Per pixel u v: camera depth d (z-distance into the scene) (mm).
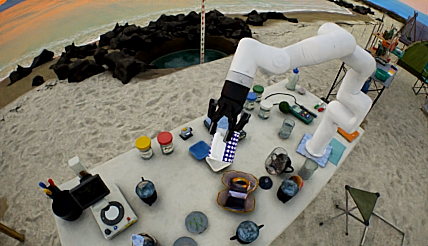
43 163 1606
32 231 1117
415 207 1417
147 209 731
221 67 3091
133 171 850
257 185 840
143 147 829
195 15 5202
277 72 491
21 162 1566
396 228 1281
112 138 1921
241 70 495
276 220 726
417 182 1643
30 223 1159
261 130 1083
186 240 658
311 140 958
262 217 735
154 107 2303
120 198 716
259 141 1024
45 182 1464
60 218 643
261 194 809
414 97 3198
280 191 759
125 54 3096
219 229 696
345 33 478
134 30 4054
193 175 860
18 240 988
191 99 2445
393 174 1739
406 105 2873
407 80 3852
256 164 920
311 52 510
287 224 715
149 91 2533
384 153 1964
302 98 1338
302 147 995
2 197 1237
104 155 1761
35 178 1471
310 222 1408
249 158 943
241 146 994
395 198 1521
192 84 2689
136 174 840
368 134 2190
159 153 933
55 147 1767
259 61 488
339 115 754
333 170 907
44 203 1319
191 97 2474
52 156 1681
